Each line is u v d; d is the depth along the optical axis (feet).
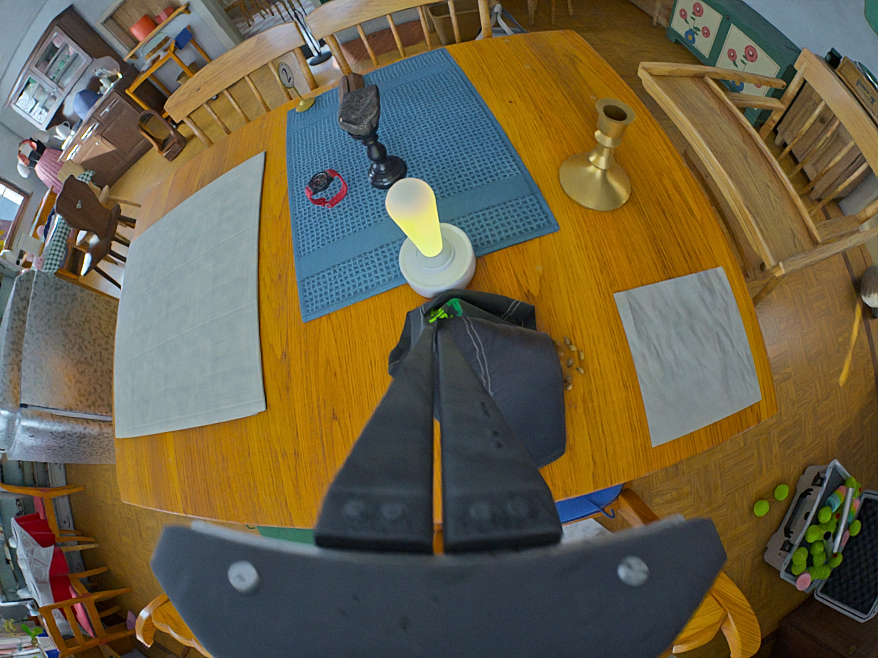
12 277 4.554
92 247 4.142
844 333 2.347
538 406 0.953
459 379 0.371
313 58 6.003
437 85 1.466
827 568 1.153
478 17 4.459
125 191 7.122
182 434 1.308
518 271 1.147
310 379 1.217
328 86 1.687
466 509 0.201
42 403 1.858
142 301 1.595
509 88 1.378
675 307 0.990
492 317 1.060
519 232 1.171
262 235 1.455
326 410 1.175
